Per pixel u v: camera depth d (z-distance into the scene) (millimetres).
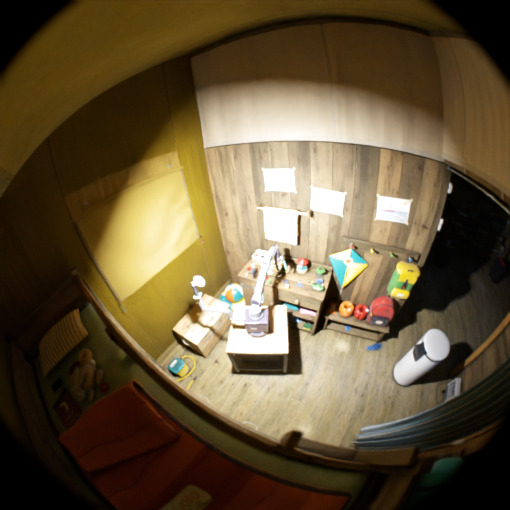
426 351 1005
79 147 864
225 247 2648
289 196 1768
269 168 1706
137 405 466
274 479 273
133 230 1442
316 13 531
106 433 324
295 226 1802
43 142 577
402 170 1104
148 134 1347
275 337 1602
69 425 295
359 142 1203
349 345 1905
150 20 210
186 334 1903
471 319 1447
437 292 2128
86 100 656
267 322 1512
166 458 324
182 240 1985
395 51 554
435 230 1144
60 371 551
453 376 988
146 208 1522
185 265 2128
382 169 1196
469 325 1396
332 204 1591
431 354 954
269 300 2095
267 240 2203
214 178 2086
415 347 1103
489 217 2008
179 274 2069
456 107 463
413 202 1172
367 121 1065
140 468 254
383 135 1057
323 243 1855
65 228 918
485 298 1544
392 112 908
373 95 914
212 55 1237
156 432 390
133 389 501
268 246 2245
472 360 767
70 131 746
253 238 2295
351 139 1225
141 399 489
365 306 1863
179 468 296
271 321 1754
